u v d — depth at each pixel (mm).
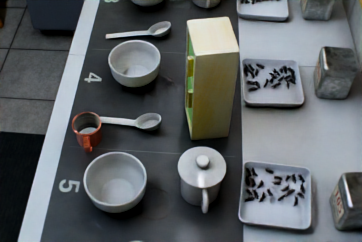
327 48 878
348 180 698
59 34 2361
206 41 711
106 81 947
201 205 749
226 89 756
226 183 794
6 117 2038
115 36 1022
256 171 802
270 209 757
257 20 1049
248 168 803
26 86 2148
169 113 892
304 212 747
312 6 1017
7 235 1685
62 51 2283
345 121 866
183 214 760
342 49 875
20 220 1724
